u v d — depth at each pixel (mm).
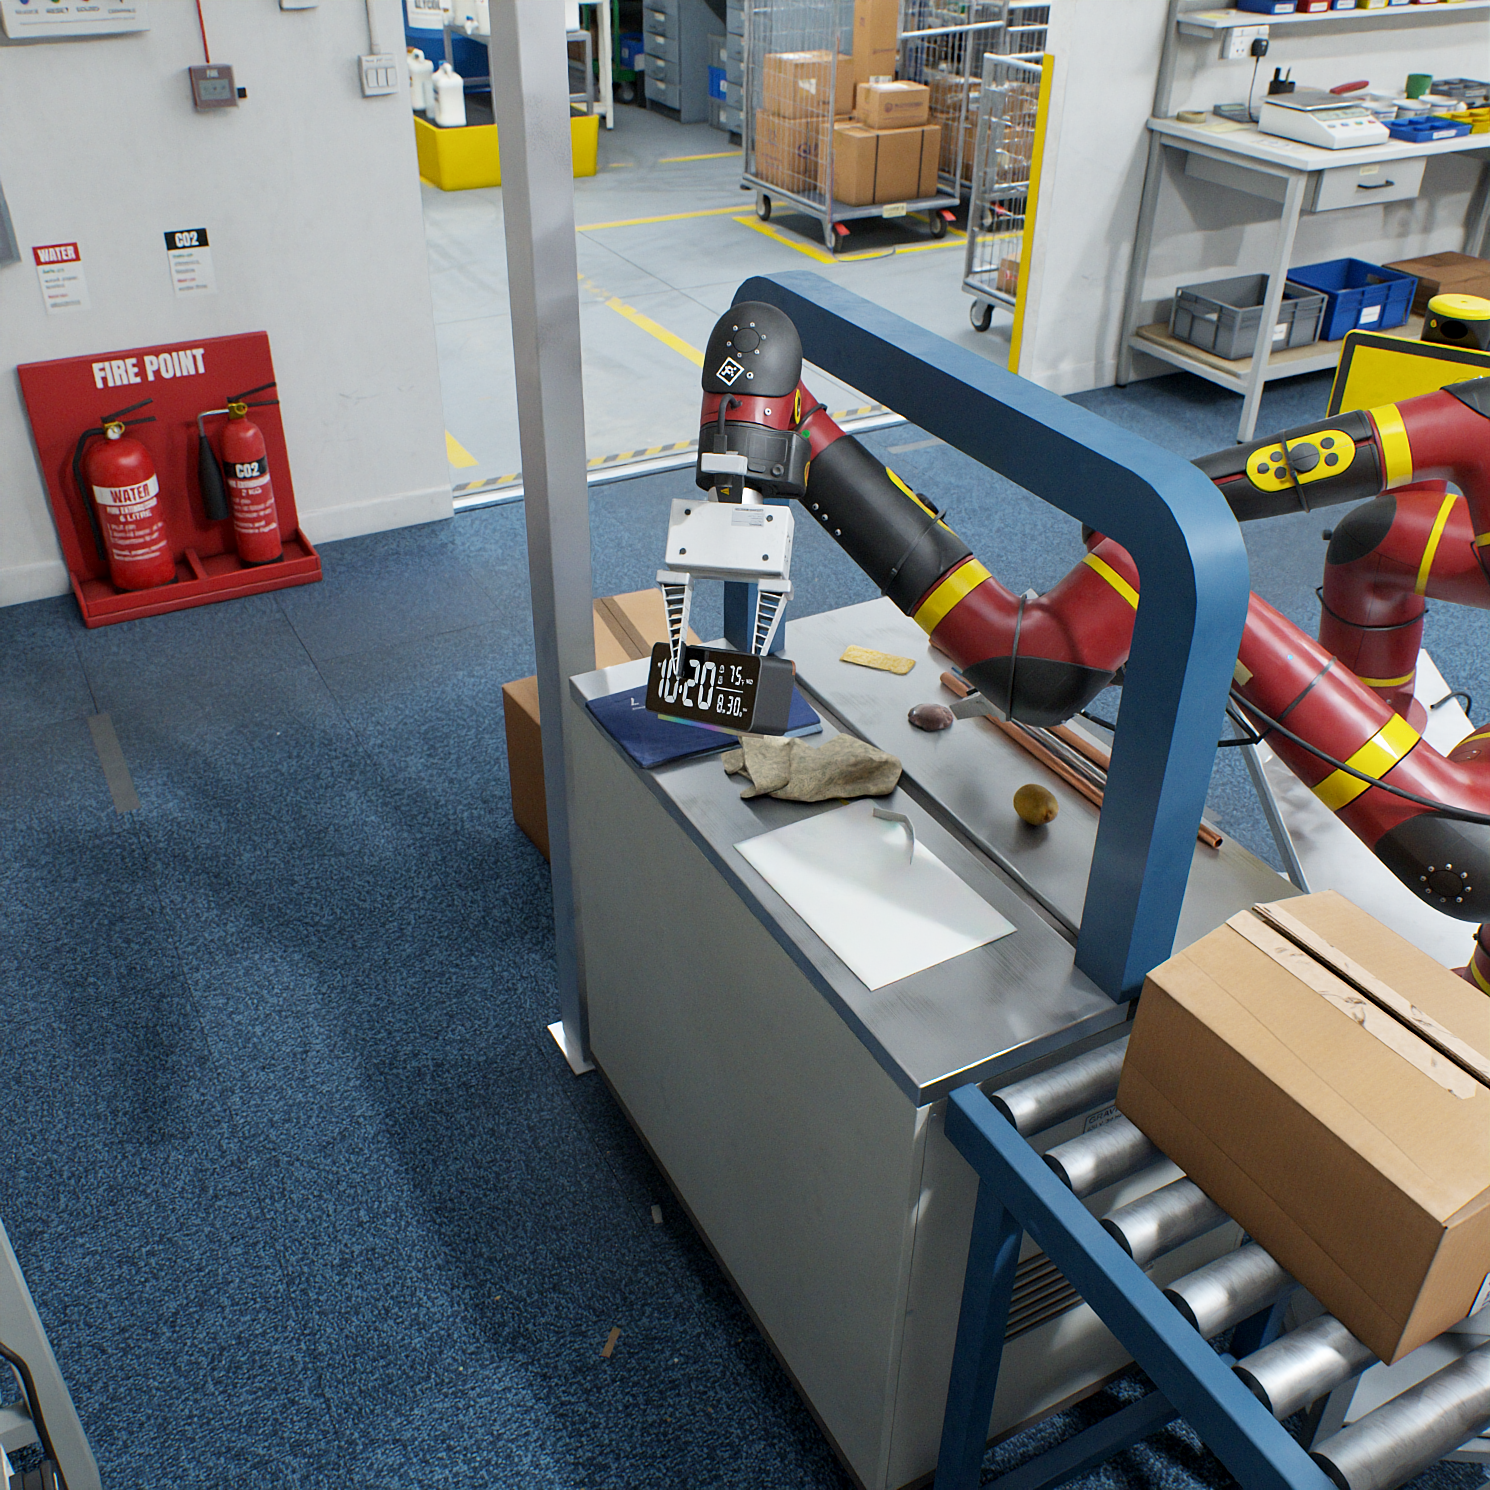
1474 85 5297
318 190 3736
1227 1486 1906
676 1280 2157
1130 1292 1222
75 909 2839
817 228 7115
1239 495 1594
